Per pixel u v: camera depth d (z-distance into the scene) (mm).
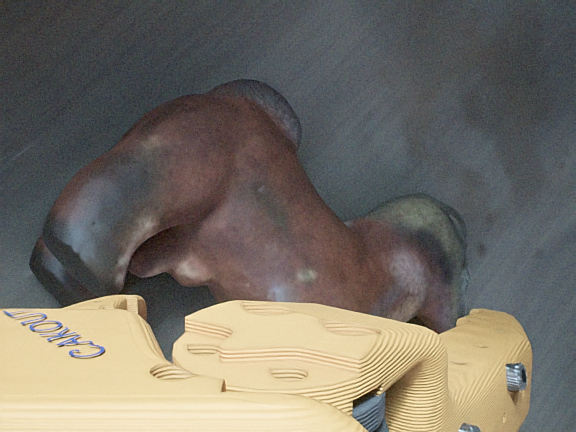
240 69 219
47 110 197
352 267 192
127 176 162
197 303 210
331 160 229
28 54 196
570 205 266
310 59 228
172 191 167
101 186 159
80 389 59
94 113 202
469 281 225
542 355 257
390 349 71
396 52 241
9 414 56
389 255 203
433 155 244
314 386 63
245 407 56
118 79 205
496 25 257
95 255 154
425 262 210
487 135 253
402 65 241
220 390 58
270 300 182
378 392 70
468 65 251
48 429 55
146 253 178
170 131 172
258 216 180
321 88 229
